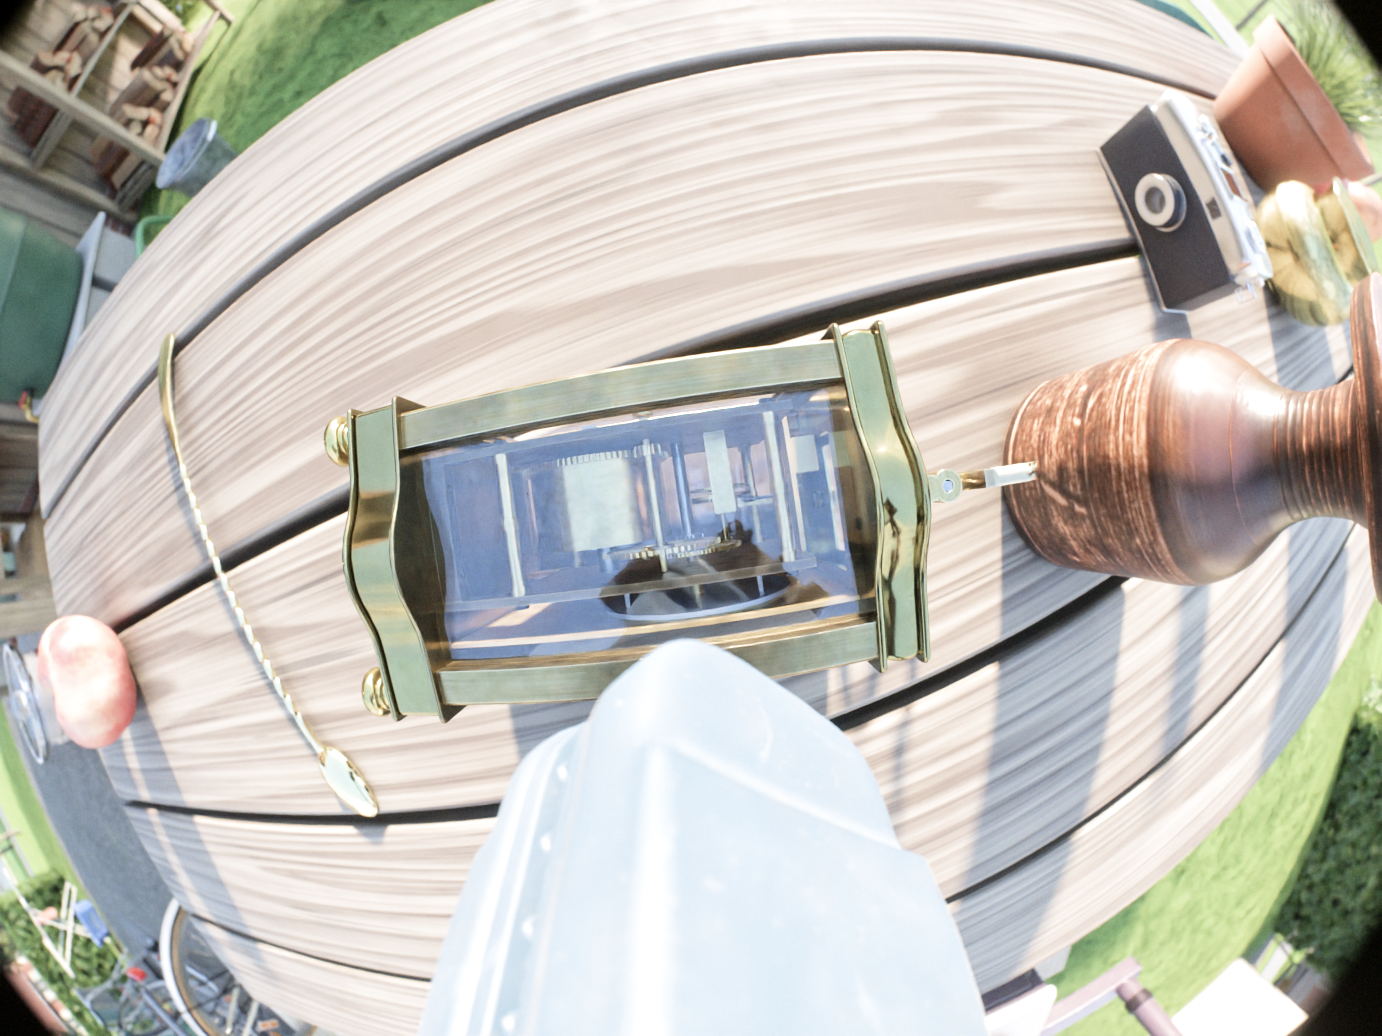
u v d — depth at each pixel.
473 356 0.179
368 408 0.181
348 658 0.181
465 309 0.179
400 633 0.091
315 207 0.184
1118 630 0.164
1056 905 0.162
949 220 0.169
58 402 0.203
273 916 0.187
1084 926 0.159
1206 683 0.158
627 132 0.176
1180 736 0.159
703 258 0.174
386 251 0.181
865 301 0.179
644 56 0.176
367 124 0.183
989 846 0.166
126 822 1.058
